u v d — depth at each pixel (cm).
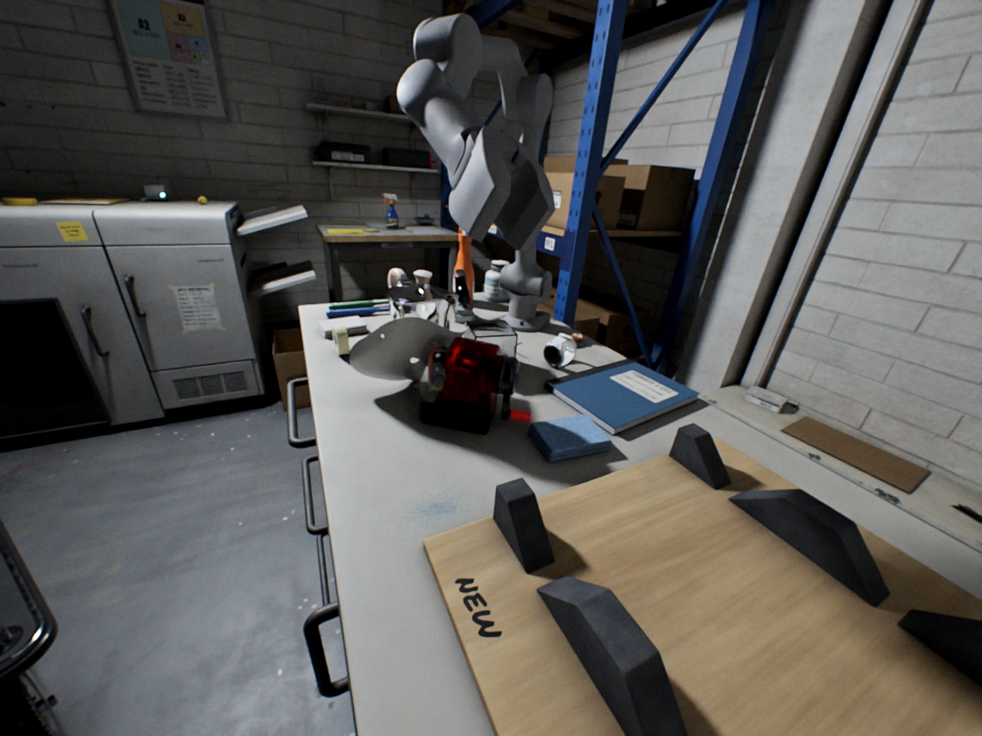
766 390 181.4
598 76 139.6
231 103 228.9
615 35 134.5
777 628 28.8
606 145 258.3
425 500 39.9
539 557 32.6
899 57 131.1
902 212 138.0
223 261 169.3
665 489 41.8
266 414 200.3
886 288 144.6
